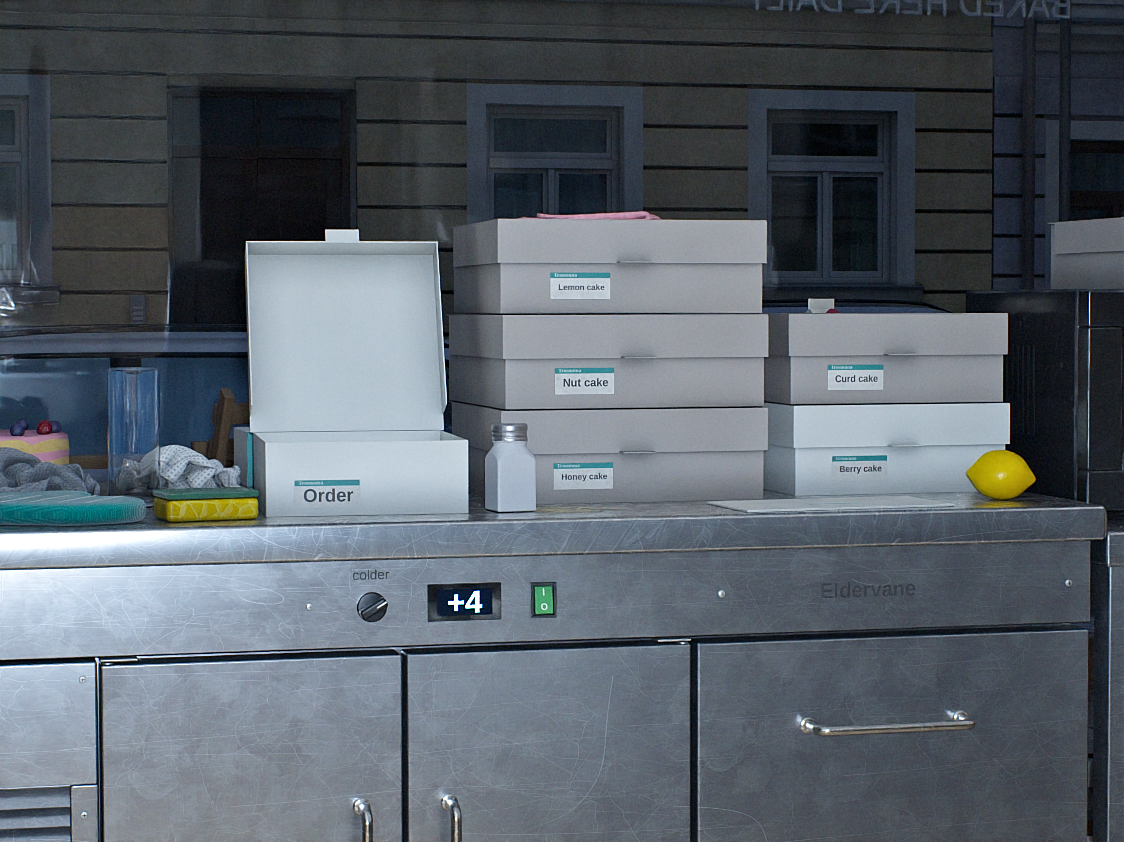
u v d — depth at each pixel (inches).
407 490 103.94
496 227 108.61
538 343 108.73
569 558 102.76
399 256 115.42
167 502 100.26
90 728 98.26
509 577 102.18
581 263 109.37
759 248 110.98
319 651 102.42
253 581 99.64
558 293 109.19
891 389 114.73
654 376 110.33
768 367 116.88
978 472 110.57
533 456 105.22
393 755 101.27
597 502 109.91
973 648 107.22
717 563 104.32
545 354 108.84
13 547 96.76
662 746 104.02
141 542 97.94
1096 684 109.73
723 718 104.62
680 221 110.12
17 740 97.60
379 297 114.54
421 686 101.42
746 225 110.80
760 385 111.64
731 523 103.81
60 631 97.88
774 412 115.98
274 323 113.20
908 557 106.38
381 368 113.36
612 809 103.62
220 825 99.69
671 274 110.30
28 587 97.51
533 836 102.85
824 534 104.83
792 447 113.60
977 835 107.67
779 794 105.38
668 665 103.92
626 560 103.36
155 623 98.77
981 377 115.72
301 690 100.23
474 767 102.11
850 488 114.38
